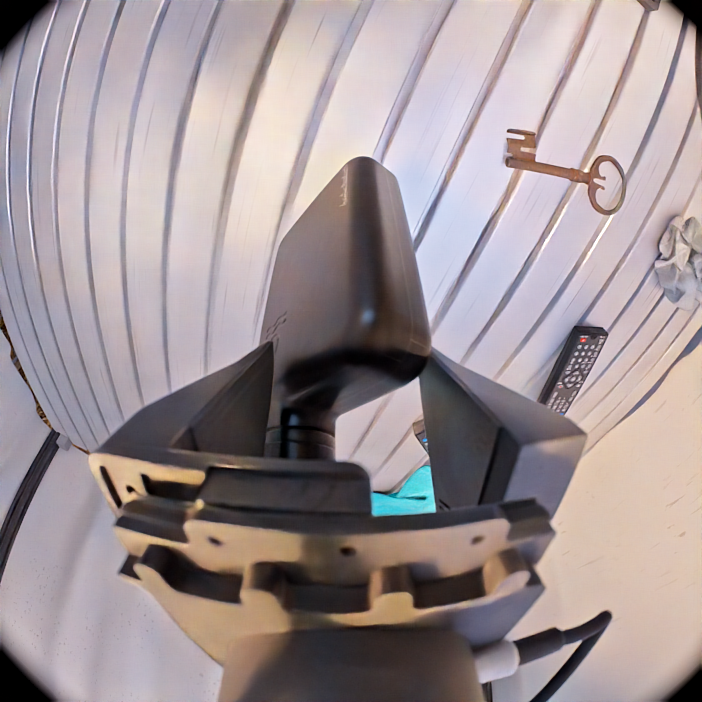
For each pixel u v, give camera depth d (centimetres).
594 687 20.0
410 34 14.6
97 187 20.4
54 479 43.9
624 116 15.7
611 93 14.7
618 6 8.1
